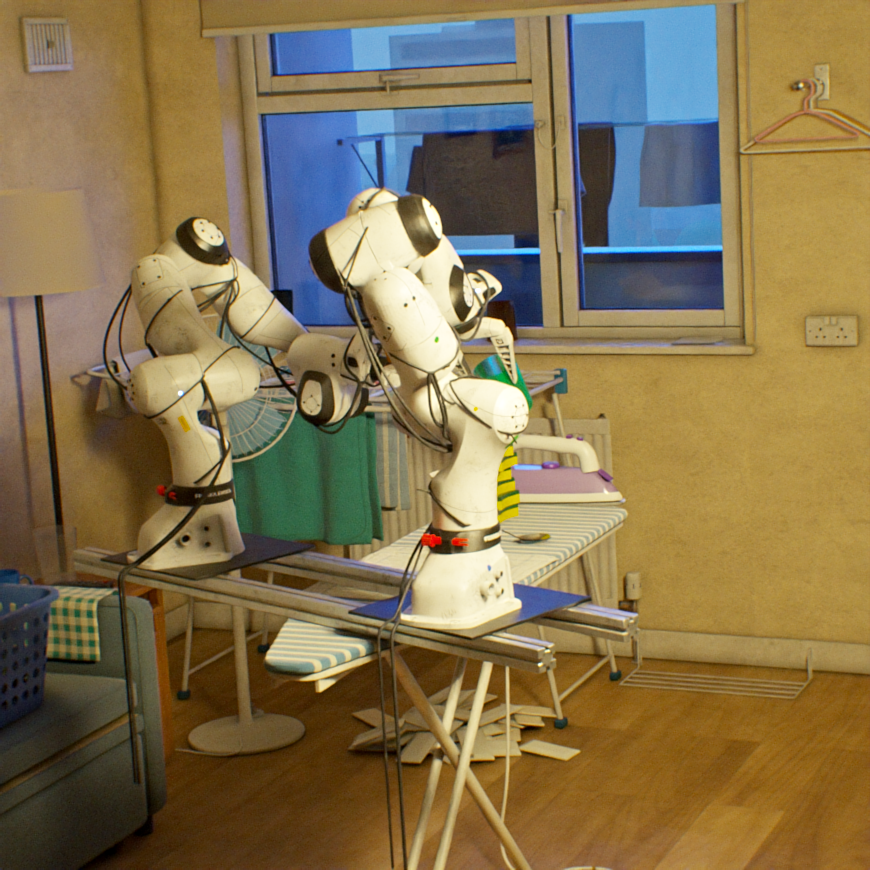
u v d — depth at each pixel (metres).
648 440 6.331
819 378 6.084
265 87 6.797
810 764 5.457
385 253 3.336
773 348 6.122
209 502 3.985
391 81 6.606
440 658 6.578
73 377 6.447
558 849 4.975
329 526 6.031
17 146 6.166
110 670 5.140
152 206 6.837
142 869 5.007
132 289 4.105
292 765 5.668
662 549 6.379
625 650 6.479
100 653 5.143
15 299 6.169
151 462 6.863
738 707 5.943
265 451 6.074
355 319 3.317
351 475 5.978
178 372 3.936
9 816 4.637
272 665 3.463
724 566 6.309
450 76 6.531
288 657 3.478
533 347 6.388
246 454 5.827
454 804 4.020
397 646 3.593
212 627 7.077
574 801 5.280
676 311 6.377
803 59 5.932
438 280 3.721
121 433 6.697
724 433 6.230
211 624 7.076
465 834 5.101
